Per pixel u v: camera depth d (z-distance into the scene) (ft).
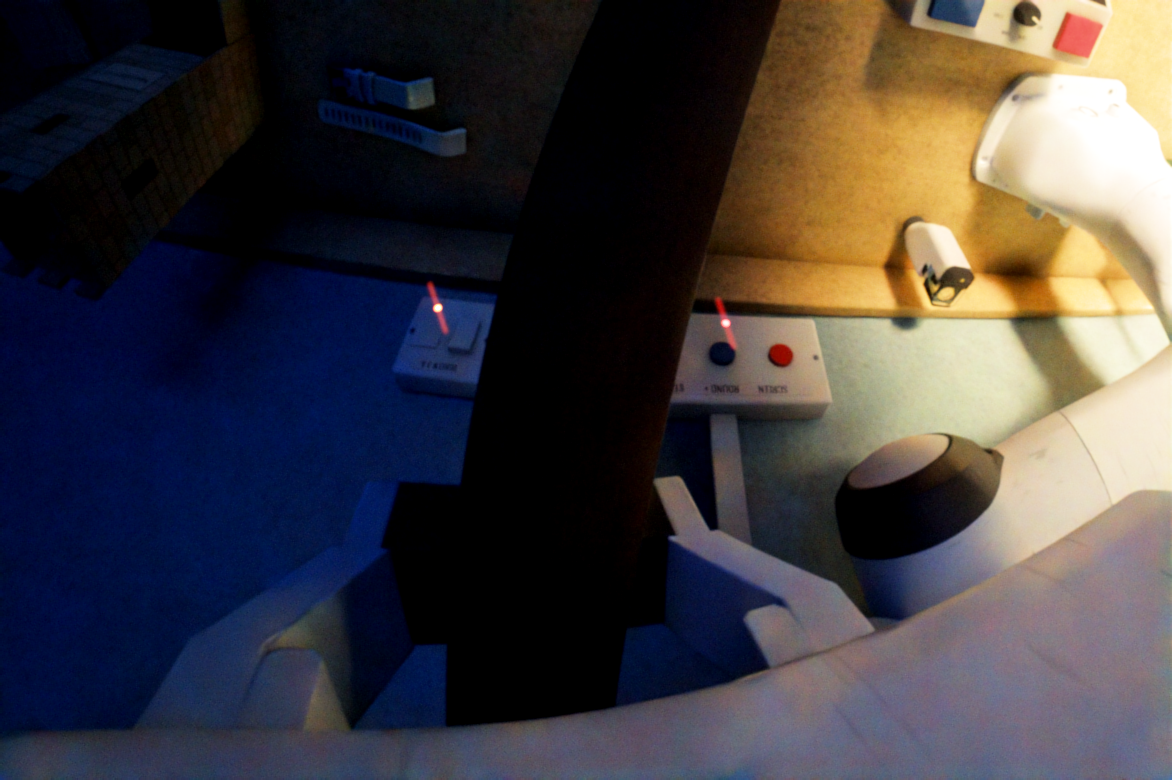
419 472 0.952
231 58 0.823
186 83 0.673
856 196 1.830
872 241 1.994
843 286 1.933
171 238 0.933
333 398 0.966
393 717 0.522
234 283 1.010
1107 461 0.985
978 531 0.782
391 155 1.284
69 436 0.440
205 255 1.004
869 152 1.718
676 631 0.191
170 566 0.450
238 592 0.514
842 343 1.806
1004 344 2.059
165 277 0.868
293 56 0.990
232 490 0.650
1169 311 1.344
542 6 1.167
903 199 1.889
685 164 0.170
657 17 0.166
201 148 0.768
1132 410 1.039
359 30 1.030
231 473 0.673
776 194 1.745
